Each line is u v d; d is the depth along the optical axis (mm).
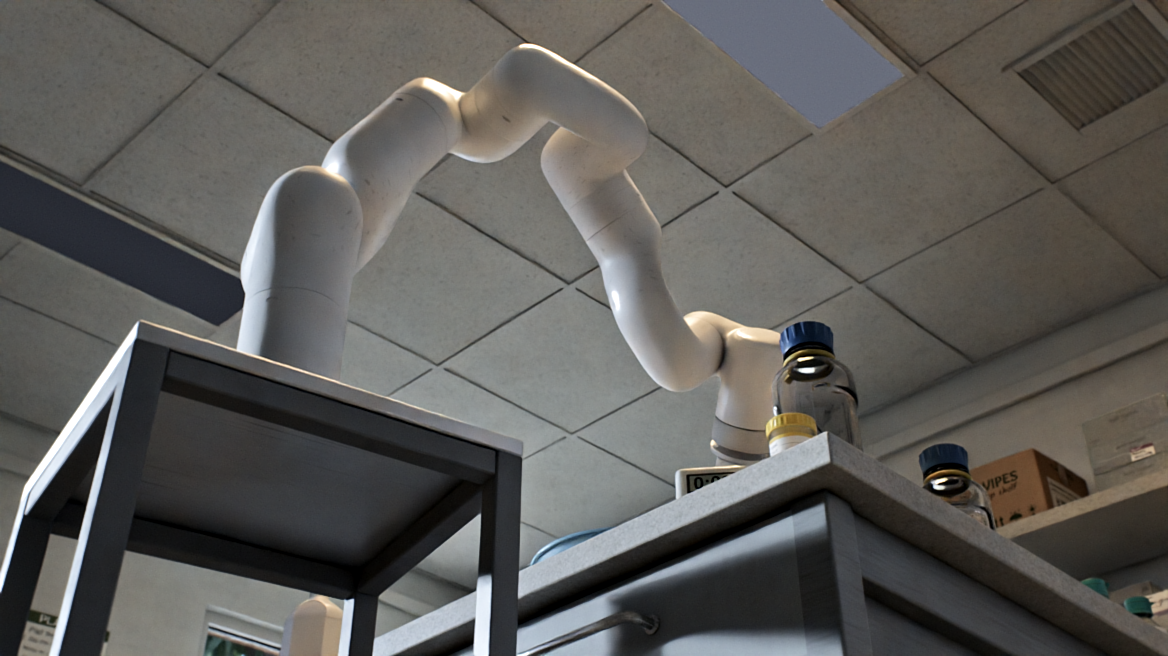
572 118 1491
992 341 4225
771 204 3693
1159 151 3539
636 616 1213
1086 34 3199
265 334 1229
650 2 3100
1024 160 3550
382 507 1242
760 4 3109
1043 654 1327
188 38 3217
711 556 1213
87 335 4185
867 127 3454
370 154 1388
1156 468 3379
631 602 1263
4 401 4497
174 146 3512
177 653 4653
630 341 1546
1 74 3319
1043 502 3557
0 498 4441
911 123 3444
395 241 3822
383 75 3305
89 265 3893
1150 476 3318
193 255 3851
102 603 912
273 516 1255
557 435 4688
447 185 3629
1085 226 3778
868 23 3168
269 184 3628
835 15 3138
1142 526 3514
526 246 3840
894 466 4399
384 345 4241
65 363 4319
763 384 1548
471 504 1187
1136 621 1419
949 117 3428
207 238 3813
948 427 4279
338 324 1271
